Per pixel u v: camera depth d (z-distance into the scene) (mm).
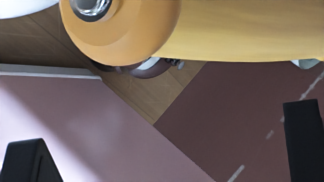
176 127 806
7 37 487
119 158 465
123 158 468
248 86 794
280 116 773
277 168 758
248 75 798
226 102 796
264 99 784
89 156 445
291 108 86
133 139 503
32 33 503
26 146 91
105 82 611
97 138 473
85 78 553
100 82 563
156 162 490
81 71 561
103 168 441
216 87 805
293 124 84
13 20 481
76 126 472
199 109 804
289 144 82
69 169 432
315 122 84
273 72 790
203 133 794
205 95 806
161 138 531
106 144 472
